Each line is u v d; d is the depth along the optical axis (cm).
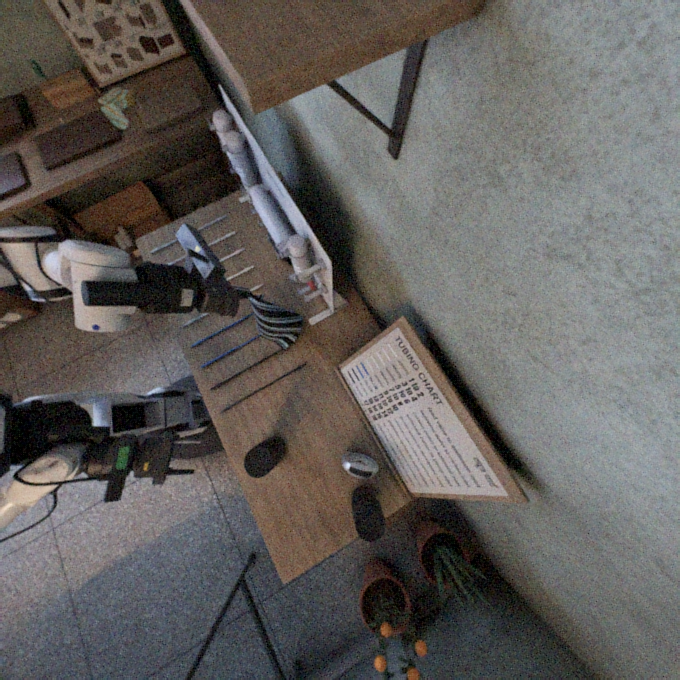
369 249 68.7
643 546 35.1
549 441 41.7
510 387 43.8
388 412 72.3
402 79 31.7
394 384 67.3
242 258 96.3
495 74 23.1
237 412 83.2
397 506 76.1
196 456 136.3
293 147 82.5
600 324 25.7
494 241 32.1
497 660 94.0
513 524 74.6
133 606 135.4
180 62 125.3
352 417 82.2
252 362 87.0
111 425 72.3
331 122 53.2
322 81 20.0
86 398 69.7
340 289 92.6
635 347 23.9
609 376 27.5
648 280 20.7
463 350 51.4
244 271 94.5
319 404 83.4
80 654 131.0
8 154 111.8
